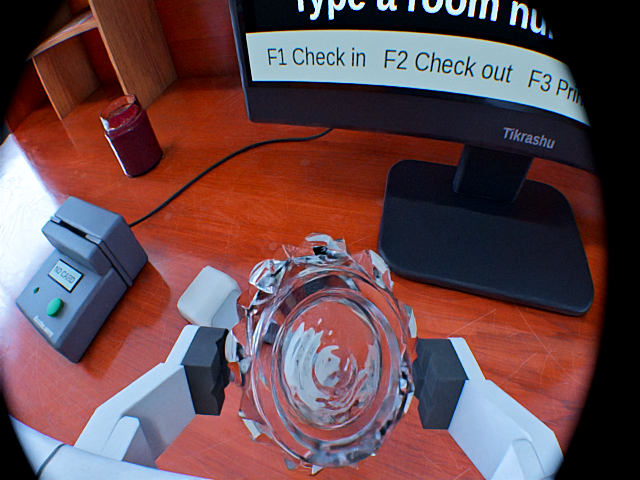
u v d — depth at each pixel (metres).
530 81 0.171
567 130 0.177
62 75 0.595
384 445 0.191
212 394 0.082
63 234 0.266
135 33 0.493
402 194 0.306
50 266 0.281
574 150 0.183
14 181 0.497
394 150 0.370
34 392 0.240
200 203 0.359
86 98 0.669
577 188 0.296
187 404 0.082
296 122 0.258
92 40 0.616
